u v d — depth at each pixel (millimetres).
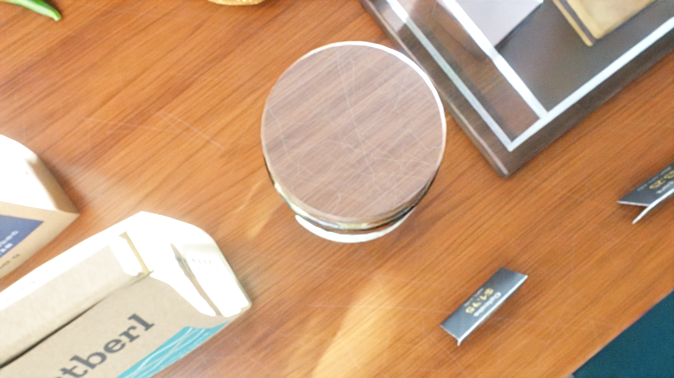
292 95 354
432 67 499
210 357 482
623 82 498
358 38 522
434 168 348
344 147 350
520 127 491
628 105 513
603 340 483
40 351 255
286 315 486
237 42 522
